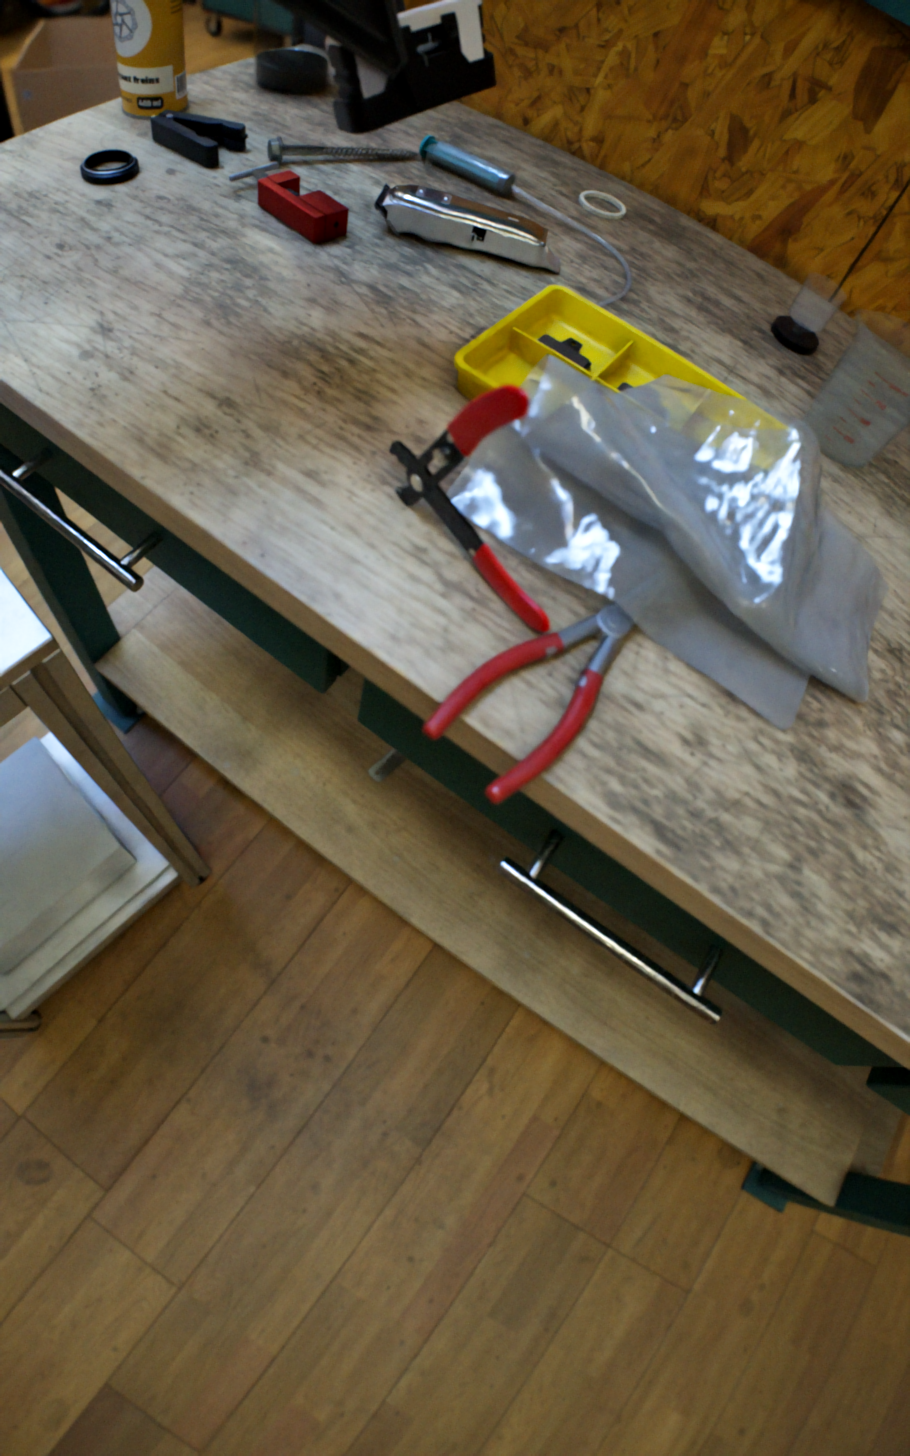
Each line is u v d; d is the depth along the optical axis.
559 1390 0.848
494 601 0.353
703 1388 0.870
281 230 0.467
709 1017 0.390
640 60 0.517
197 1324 0.814
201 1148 0.929
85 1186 0.869
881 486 0.467
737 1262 0.973
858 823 0.337
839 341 0.553
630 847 0.316
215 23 2.569
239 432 0.372
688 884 0.308
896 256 0.519
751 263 0.584
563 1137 1.030
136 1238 0.852
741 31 0.454
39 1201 0.844
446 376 0.422
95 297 0.403
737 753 0.341
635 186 0.613
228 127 0.495
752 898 0.309
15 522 0.697
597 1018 0.917
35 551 0.749
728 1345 0.907
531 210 0.544
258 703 1.026
